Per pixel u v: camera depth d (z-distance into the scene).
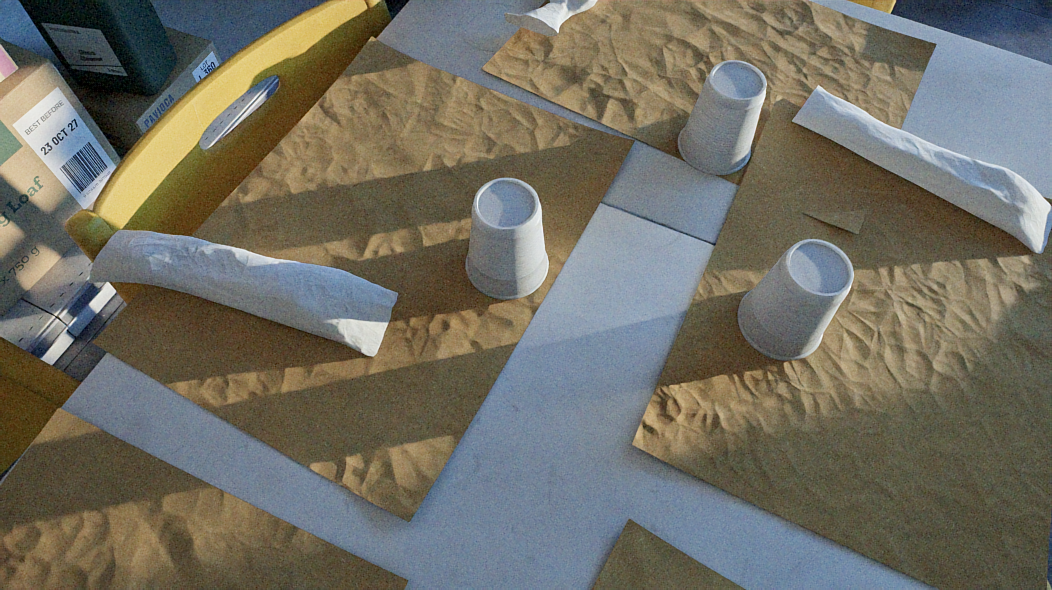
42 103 1.156
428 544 0.476
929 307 0.581
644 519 0.488
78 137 1.246
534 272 0.562
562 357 0.550
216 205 0.705
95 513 0.478
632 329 0.564
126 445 0.503
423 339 0.554
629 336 0.561
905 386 0.543
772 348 0.544
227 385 0.530
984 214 0.619
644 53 0.731
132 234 0.582
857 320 0.572
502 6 0.764
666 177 0.647
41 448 0.499
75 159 1.259
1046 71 0.738
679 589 0.464
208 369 0.536
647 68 0.719
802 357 0.549
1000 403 0.537
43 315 1.257
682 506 0.493
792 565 0.475
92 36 1.244
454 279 0.583
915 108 0.703
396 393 0.530
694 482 0.502
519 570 0.469
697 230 0.617
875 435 0.522
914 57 0.739
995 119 0.698
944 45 0.754
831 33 0.756
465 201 0.625
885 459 0.513
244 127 0.705
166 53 1.375
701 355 0.551
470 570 0.468
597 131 0.670
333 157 0.647
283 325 0.557
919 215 0.630
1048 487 0.504
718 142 0.618
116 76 1.329
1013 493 0.502
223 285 0.551
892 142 0.644
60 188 1.255
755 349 0.555
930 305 0.582
